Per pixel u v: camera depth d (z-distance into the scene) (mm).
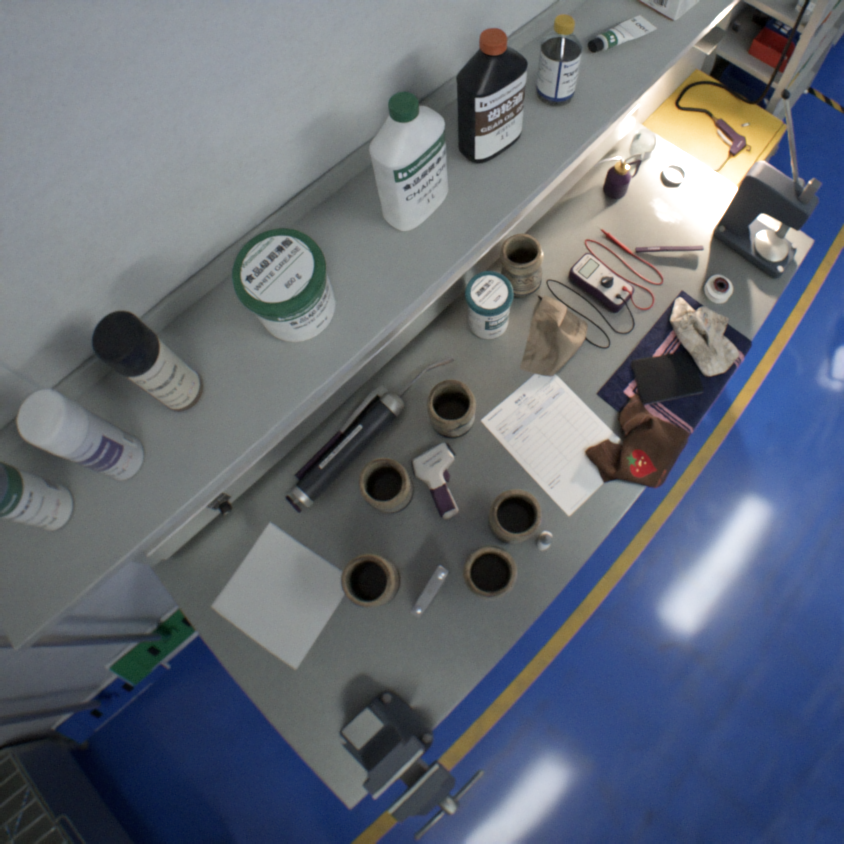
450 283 1500
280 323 785
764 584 1827
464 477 1335
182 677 1618
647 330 1557
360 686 1053
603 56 1196
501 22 1117
